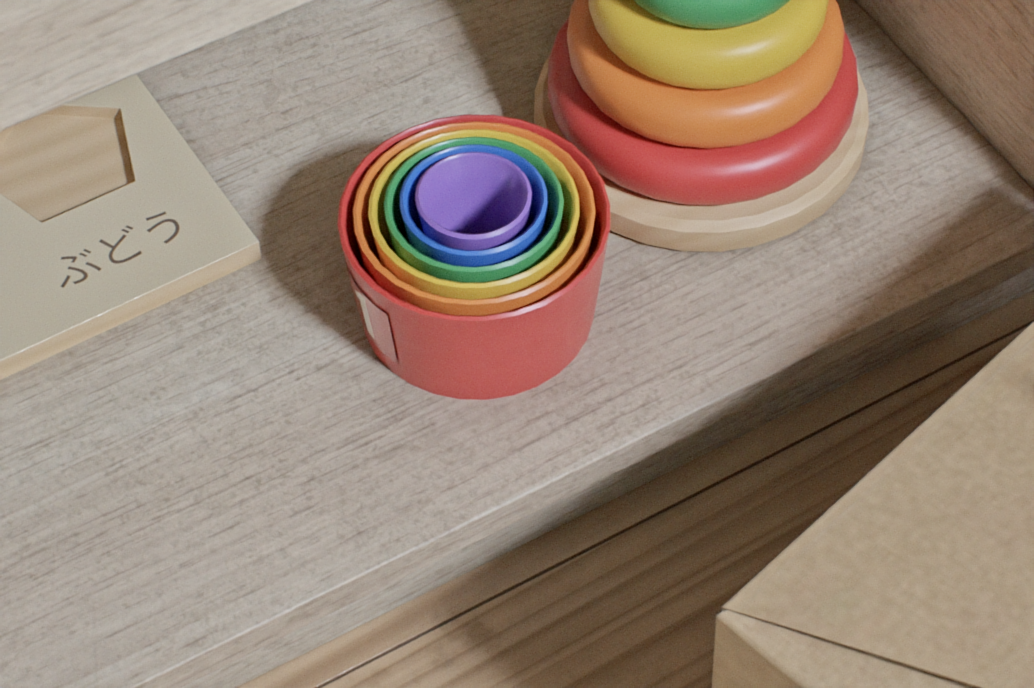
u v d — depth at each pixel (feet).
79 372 2.973
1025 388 2.521
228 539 2.834
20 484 2.881
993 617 2.353
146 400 2.948
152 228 3.056
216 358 2.982
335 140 3.179
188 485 2.878
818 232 3.082
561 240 2.955
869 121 3.186
